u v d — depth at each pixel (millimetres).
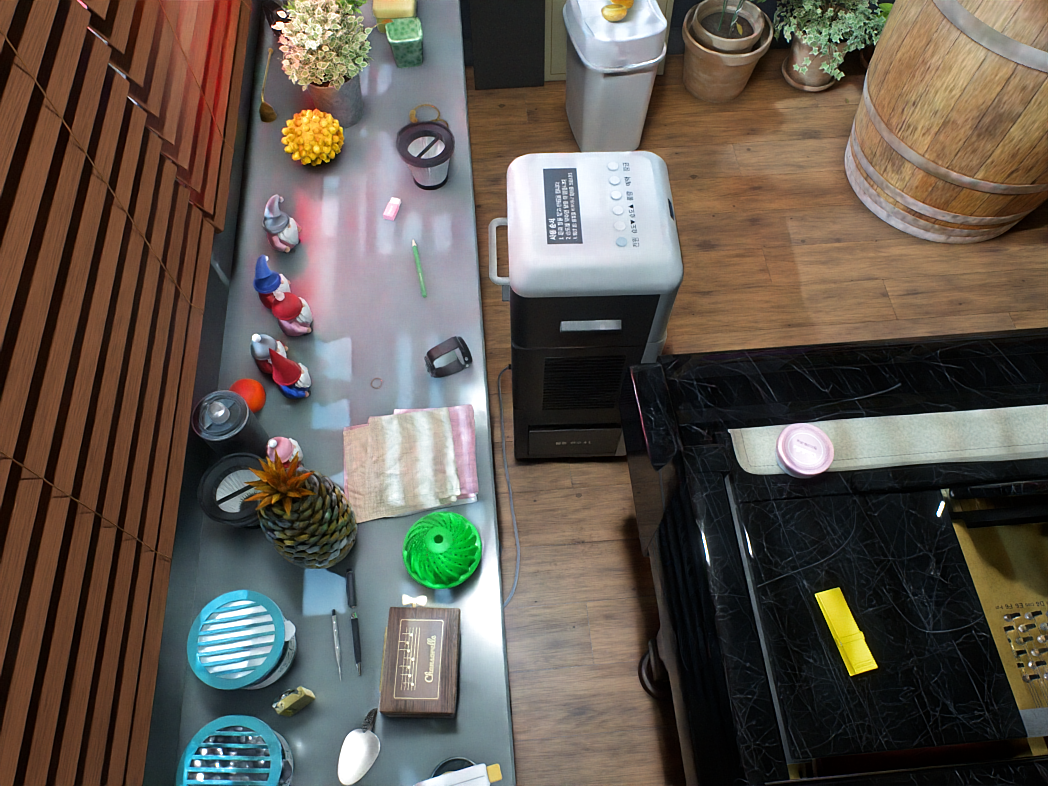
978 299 2209
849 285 2229
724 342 2136
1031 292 2221
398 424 1165
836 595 834
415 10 1615
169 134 1006
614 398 1630
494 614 1054
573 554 1855
